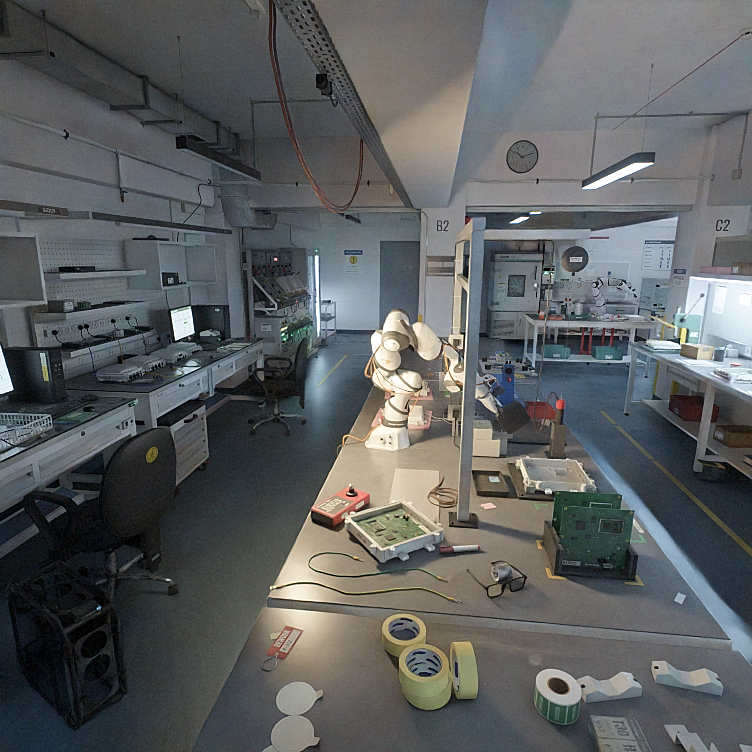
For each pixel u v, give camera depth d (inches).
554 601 54.36
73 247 151.03
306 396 256.48
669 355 192.70
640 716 40.77
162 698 81.10
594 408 238.87
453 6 44.40
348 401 248.05
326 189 233.70
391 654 46.98
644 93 165.89
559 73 148.35
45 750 72.48
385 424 97.31
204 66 144.48
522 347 400.04
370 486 81.33
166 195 194.84
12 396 126.34
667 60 138.14
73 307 142.27
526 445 99.48
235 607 102.20
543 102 176.13
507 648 47.79
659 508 143.68
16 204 106.10
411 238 439.67
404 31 49.37
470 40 51.33
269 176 235.58
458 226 225.23
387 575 58.63
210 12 112.41
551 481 78.36
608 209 221.08
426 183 151.17
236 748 37.93
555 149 217.95
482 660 46.35
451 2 43.70
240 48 131.81
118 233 175.75
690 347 187.10
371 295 455.36
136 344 181.36
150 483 93.98
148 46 130.88
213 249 217.44
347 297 458.51
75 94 144.83
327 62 56.33
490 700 42.17
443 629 50.18
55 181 146.18
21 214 109.09
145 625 97.08
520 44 128.33
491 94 167.82
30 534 118.21
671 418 200.50
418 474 85.63
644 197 217.87
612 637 50.51
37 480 99.54
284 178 234.94
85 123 149.29
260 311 287.13
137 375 150.80
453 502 76.10
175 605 102.68
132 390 138.30
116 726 76.23
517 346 404.42
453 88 65.96
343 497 74.02
